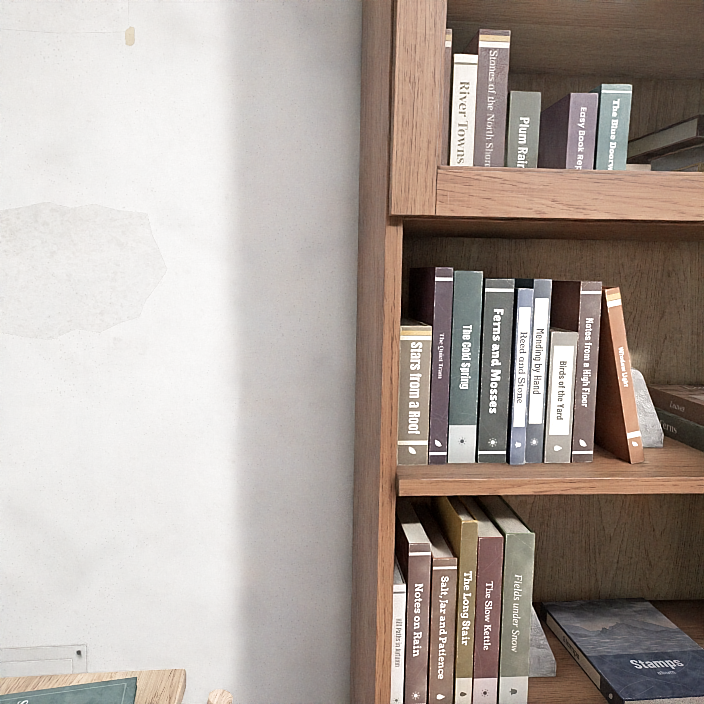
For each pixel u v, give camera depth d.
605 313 0.771
